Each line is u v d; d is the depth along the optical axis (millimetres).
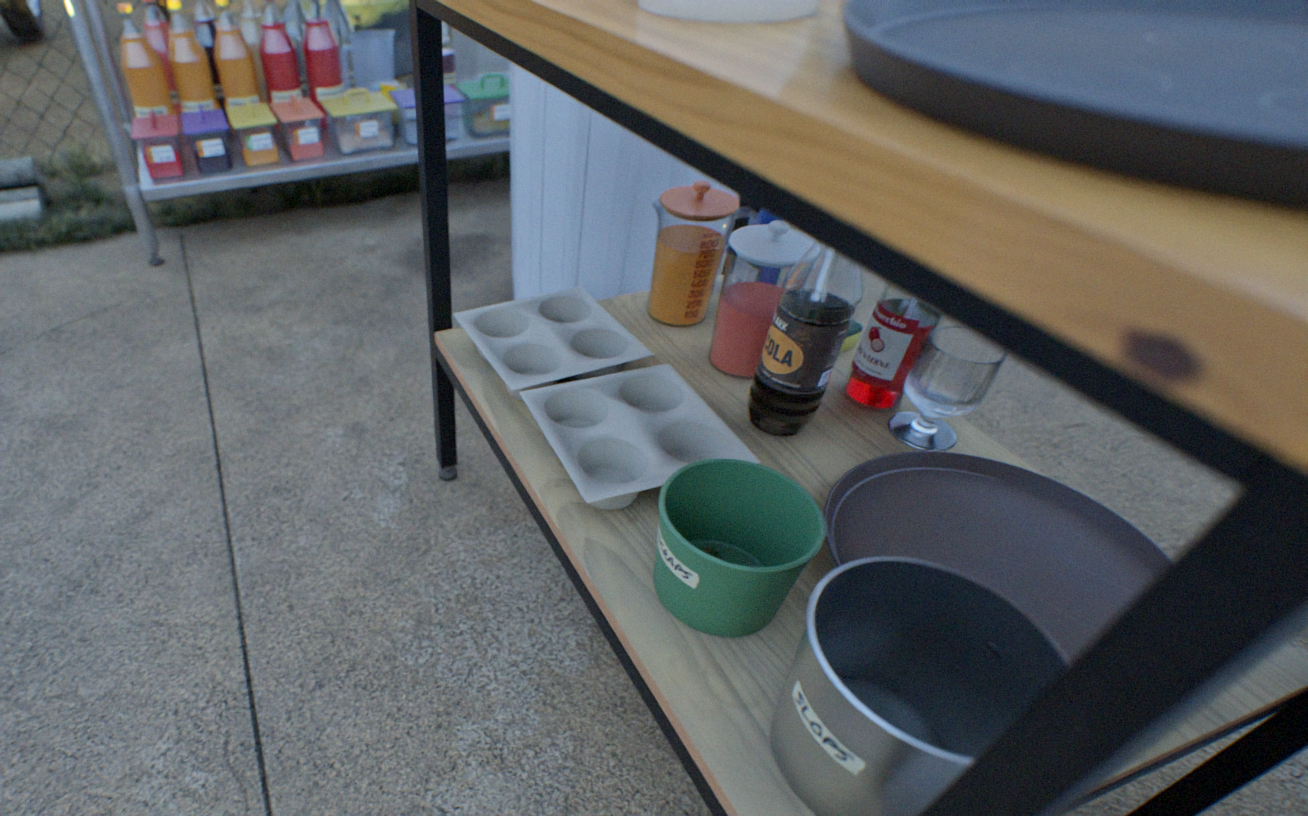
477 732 916
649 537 748
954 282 274
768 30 391
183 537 1176
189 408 1437
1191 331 185
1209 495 1214
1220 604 219
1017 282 223
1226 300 177
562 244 1420
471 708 941
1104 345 205
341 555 1142
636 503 786
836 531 743
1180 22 366
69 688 972
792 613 674
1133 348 198
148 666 996
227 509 1224
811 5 415
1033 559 711
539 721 926
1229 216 204
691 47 365
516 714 934
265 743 910
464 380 966
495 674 978
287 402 1447
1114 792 849
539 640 1018
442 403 1152
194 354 1585
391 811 845
